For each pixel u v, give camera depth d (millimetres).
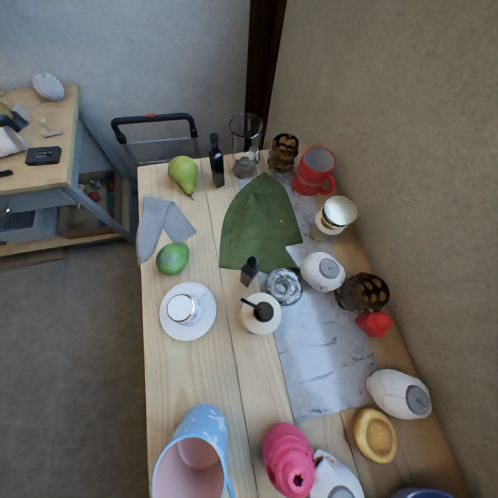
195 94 991
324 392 408
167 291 472
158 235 517
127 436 1026
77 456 995
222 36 813
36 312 1216
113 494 952
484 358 310
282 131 912
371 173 461
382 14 372
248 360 427
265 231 514
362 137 468
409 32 333
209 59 874
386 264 464
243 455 374
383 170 428
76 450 1003
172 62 858
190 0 709
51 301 1240
